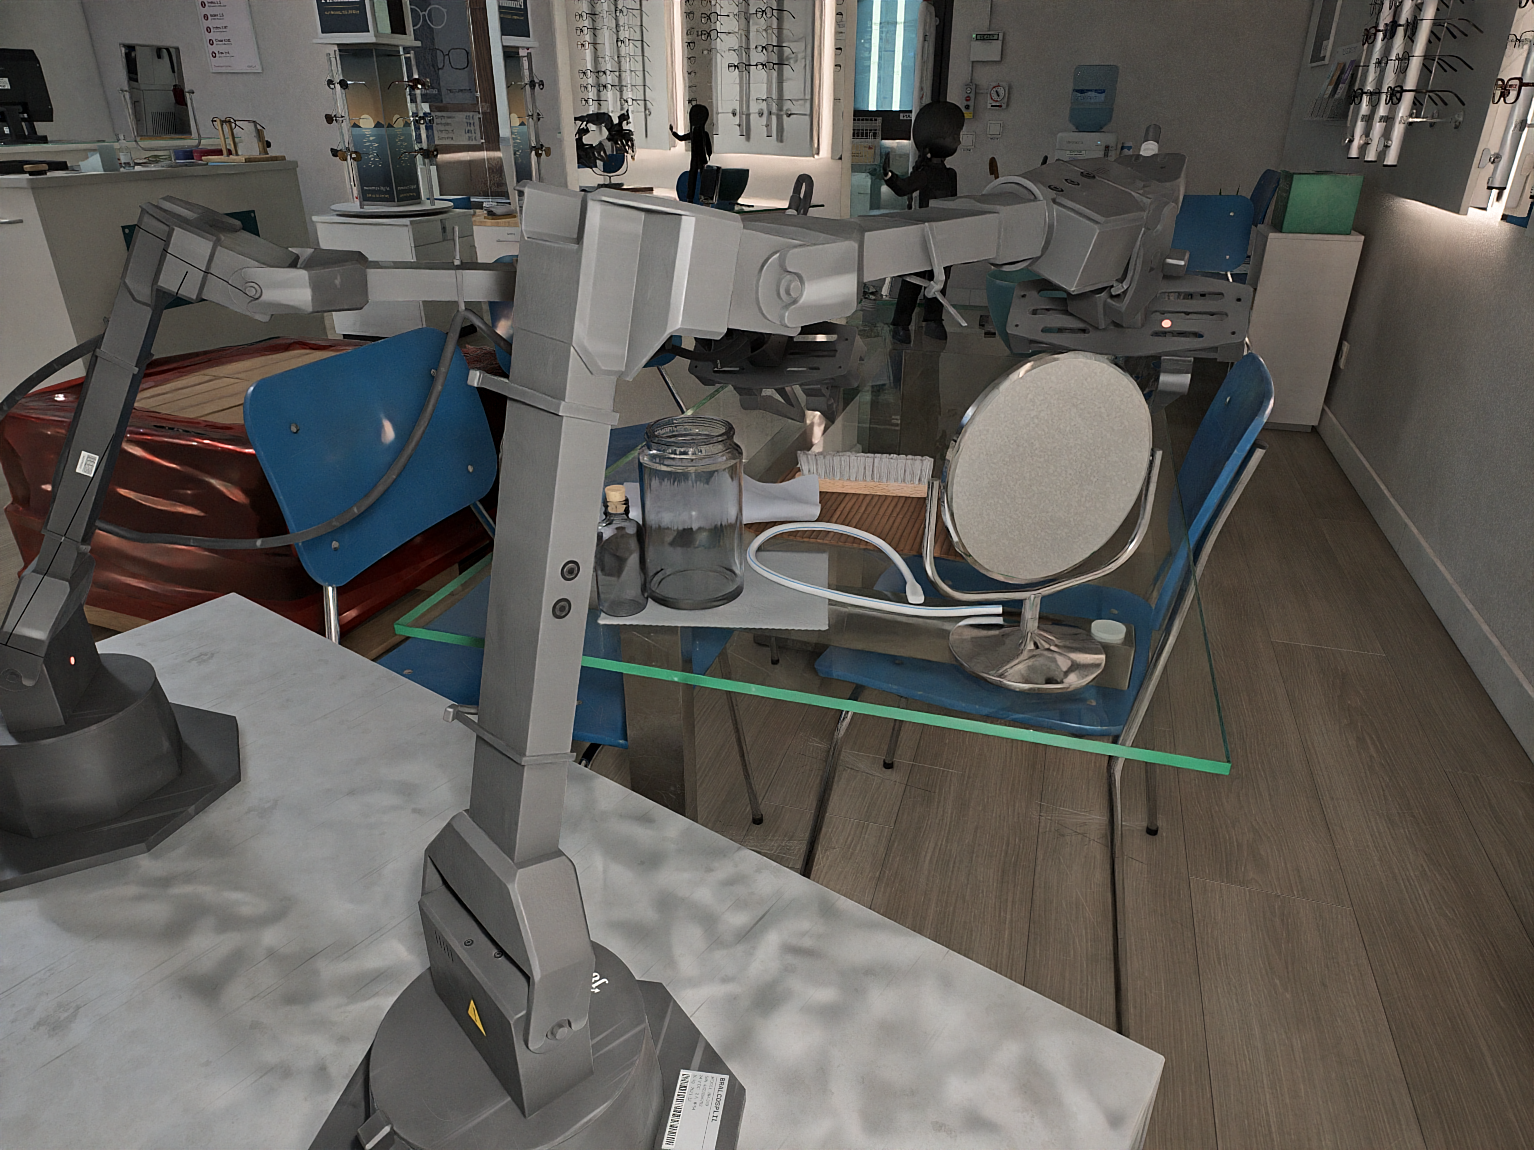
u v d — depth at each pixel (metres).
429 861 0.450
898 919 1.481
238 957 0.598
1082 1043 0.543
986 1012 0.562
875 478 1.005
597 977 0.481
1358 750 1.870
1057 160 0.536
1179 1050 1.276
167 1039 0.546
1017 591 0.694
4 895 0.645
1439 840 1.640
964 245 0.455
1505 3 2.246
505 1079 0.421
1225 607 2.403
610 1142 0.427
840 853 1.612
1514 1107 1.203
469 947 0.423
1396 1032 1.300
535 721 0.379
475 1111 0.417
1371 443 3.085
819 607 0.787
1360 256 3.494
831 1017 0.559
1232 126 5.278
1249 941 1.442
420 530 1.347
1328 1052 1.273
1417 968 1.397
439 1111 0.417
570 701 0.388
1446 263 2.653
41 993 0.574
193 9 6.809
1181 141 5.376
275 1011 0.563
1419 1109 1.201
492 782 0.404
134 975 0.586
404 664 1.276
